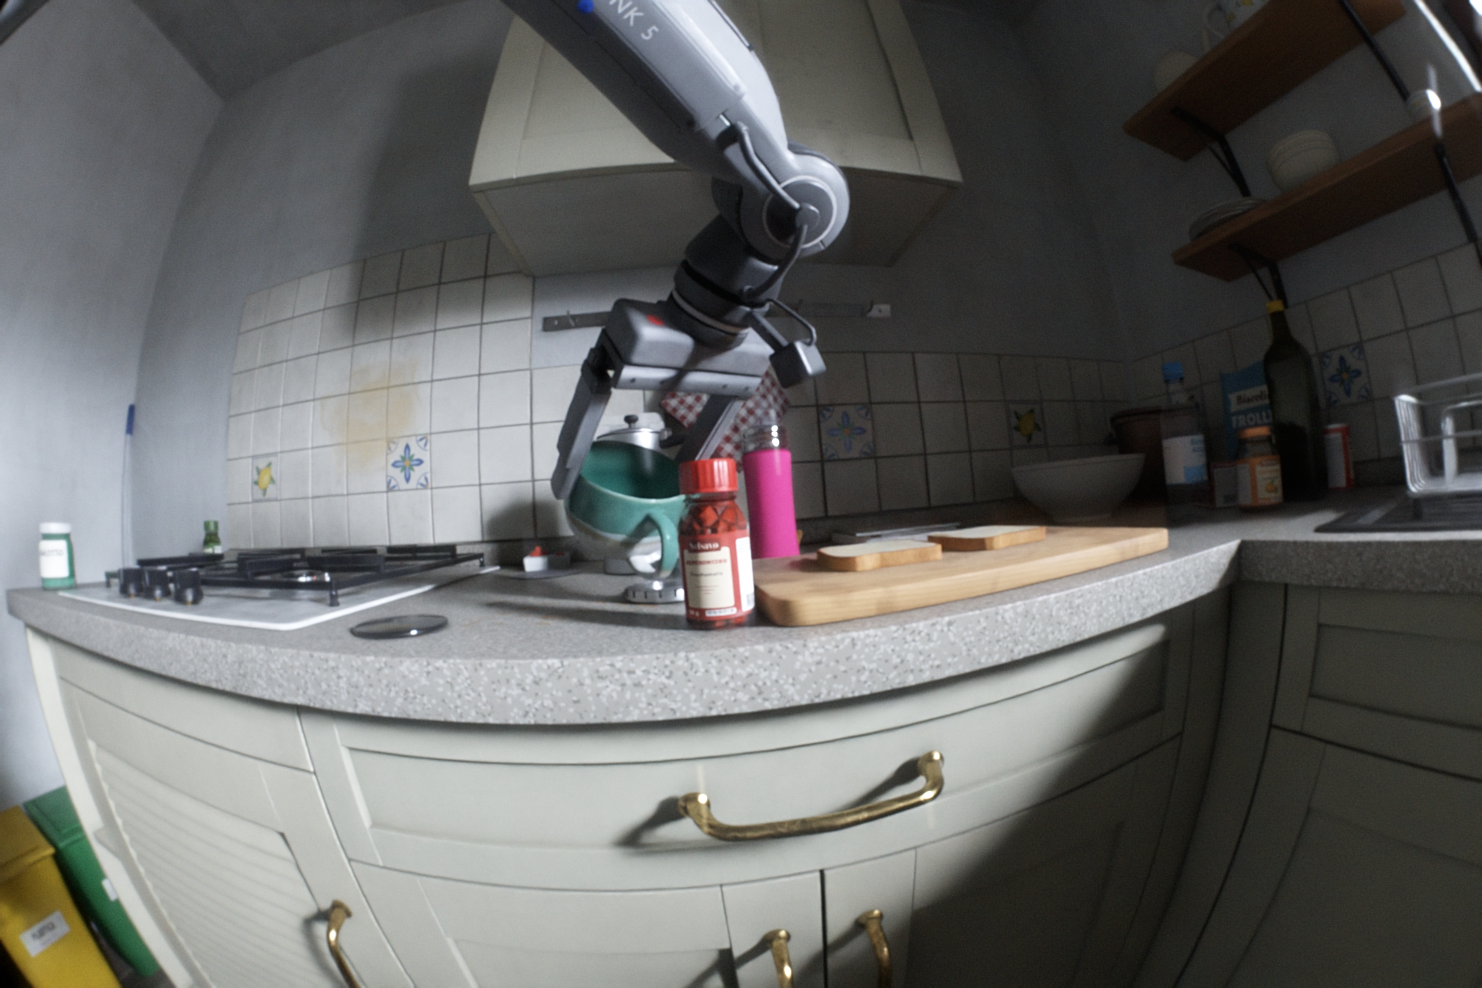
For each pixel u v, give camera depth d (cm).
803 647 26.0
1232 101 47.9
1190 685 33.8
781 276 28.9
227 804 20.6
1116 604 29.3
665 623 32.3
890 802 25.0
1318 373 51.4
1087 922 31.8
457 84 84.5
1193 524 46.8
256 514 71.3
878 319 93.5
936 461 92.1
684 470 30.5
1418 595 14.1
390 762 25.1
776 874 27.6
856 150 61.9
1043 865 31.3
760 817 28.6
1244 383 58.1
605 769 27.5
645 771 27.8
